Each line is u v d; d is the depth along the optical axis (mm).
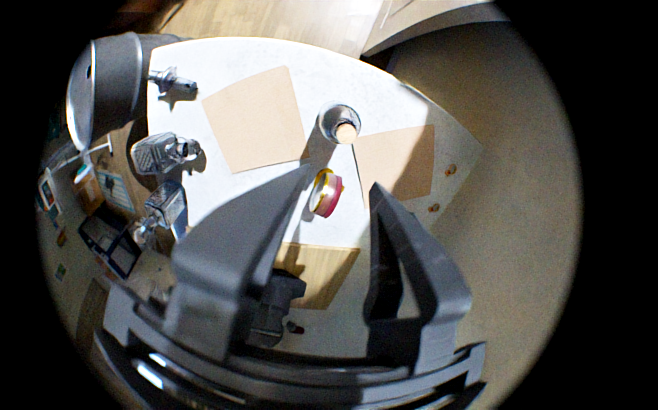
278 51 148
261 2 424
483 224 195
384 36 353
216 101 181
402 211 71
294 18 513
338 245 356
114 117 274
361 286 481
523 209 113
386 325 54
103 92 153
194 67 148
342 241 347
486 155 197
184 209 312
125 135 842
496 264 148
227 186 274
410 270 51
